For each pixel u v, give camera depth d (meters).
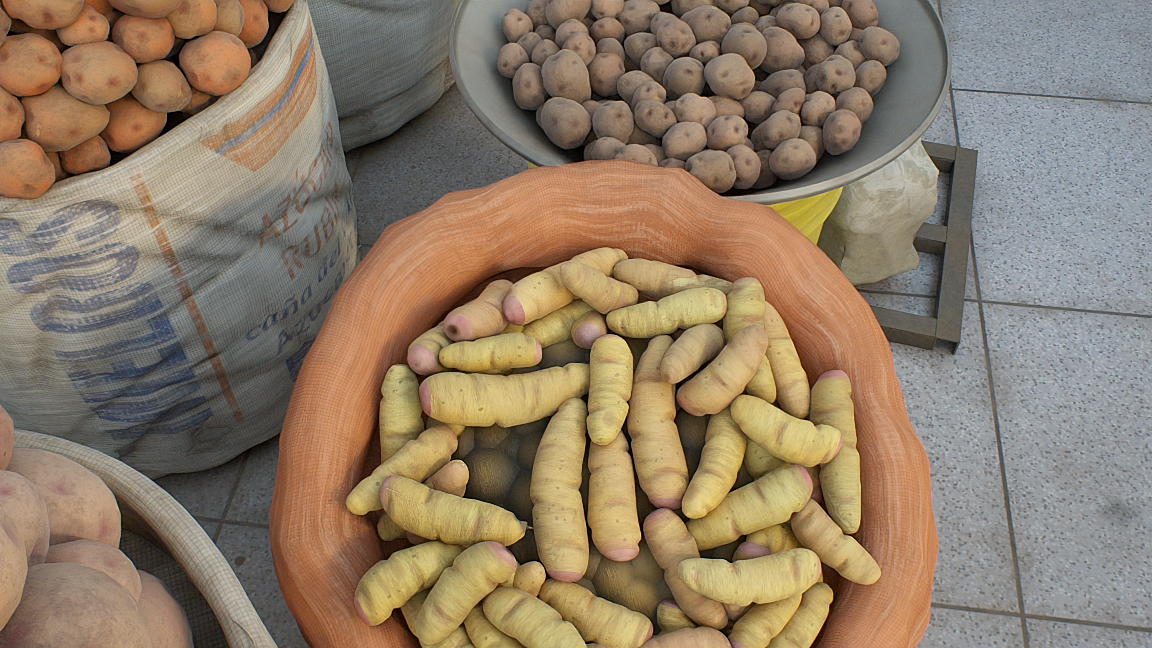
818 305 0.723
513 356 0.672
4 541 0.385
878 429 0.692
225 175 0.891
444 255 0.713
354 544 0.661
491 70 0.946
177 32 0.828
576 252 0.749
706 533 0.652
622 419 0.663
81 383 0.963
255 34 0.906
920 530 0.676
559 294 0.703
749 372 0.663
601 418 0.656
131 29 0.799
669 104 0.891
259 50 1.011
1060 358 1.238
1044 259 1.335
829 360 0.717
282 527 0.659
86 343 0.920
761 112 0.892
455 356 0.669
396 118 1.441
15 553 0.389
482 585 0.612
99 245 0.851
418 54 1.394
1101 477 1.138
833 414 0.678
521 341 0.673
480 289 0.764
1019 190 1.412
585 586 0.655
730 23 0.931
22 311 0.884
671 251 0.750
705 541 0.653
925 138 1.479
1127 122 1.493
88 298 0.883
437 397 0.655
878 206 1.162
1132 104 1.517
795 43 0.933
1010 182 1.422
